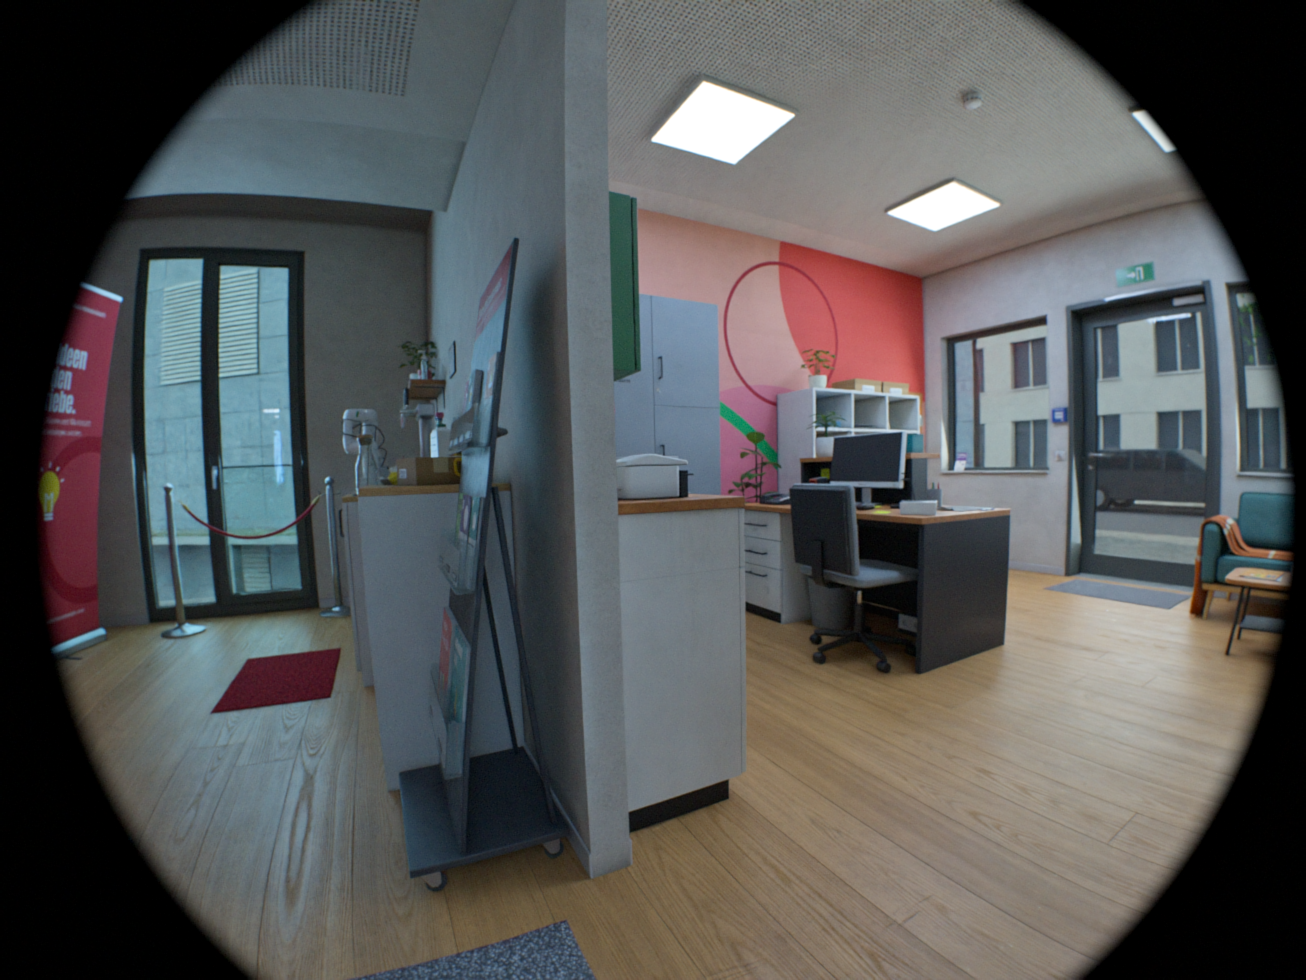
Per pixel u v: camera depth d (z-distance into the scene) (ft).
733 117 9.225
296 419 12.539
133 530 10.927
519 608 5.629
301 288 12.421
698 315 11.613
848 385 15.272
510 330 5.279
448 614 4.799
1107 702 6.541
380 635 5.120
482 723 5.628
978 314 16.270
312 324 12.518
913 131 9.614
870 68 7.882
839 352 16.304
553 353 4.053
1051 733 5.915
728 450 14.619
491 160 5.899
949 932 3.292
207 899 3.379
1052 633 9.571
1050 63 7.066
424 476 5.508
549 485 4.355
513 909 3.702
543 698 4.965
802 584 11.152
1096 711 6.329
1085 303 13.368
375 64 5.663
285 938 3.186
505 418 5.690
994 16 6.263
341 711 7.090
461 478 5.042
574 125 3.636
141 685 7.536
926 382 18.191
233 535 11.124
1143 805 4.301
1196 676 6.935
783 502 11.293
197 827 4.289
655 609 4.543
